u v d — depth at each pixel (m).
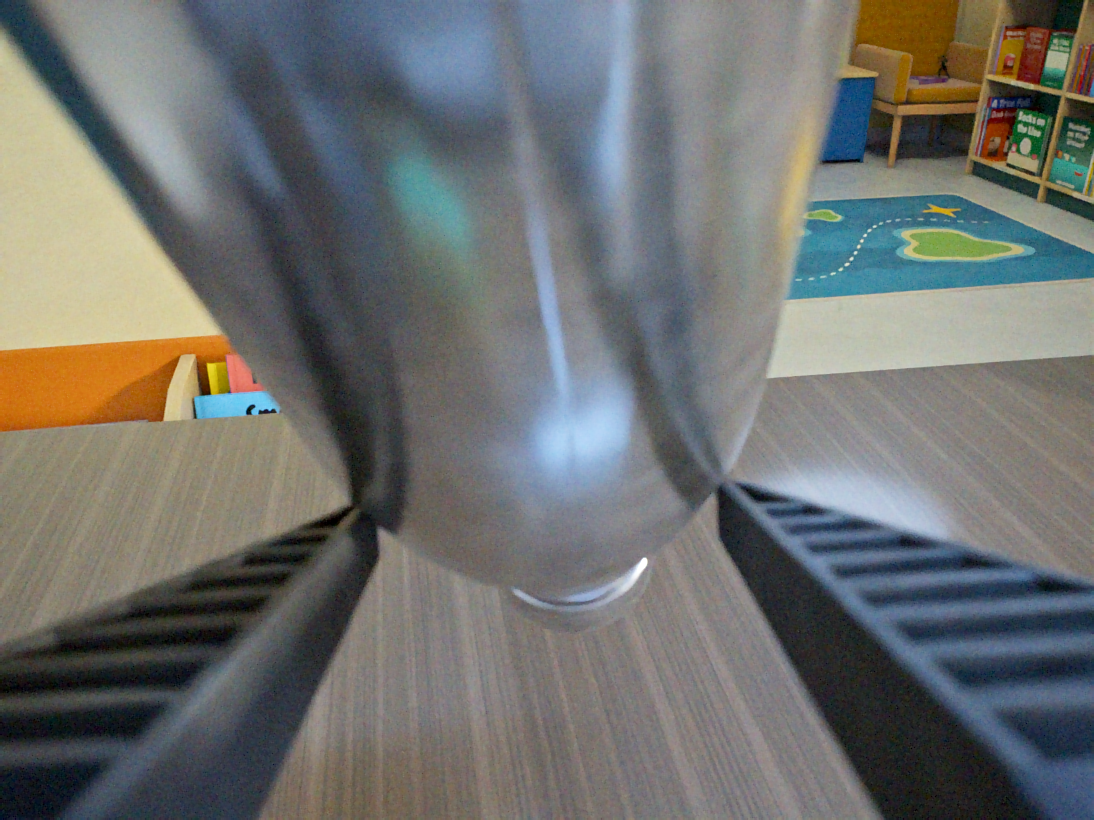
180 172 0.069
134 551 0.489
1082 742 0.071
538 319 0.082
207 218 0.074
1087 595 0.093
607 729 0.380
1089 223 4.020
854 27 5.132
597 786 0.355
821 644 0.103
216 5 0.052
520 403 0.095
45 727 0.080
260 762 0.094
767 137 0.078
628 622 0.439
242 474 0.558
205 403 1.123
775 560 0.123
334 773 0.360
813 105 0.083
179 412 1.055
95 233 1.413
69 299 1.390
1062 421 0.621
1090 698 0.071
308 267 0.075
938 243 3.743
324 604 0.123
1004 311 3.084
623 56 0.060
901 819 0.081
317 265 0.075
